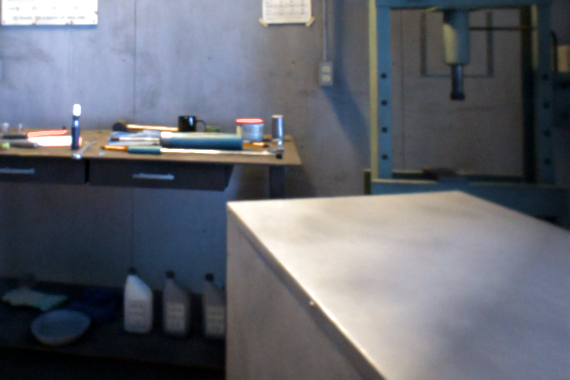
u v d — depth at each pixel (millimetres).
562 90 1766
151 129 2238
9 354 2054
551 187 1714
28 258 2418
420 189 1795
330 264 953
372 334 702
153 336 1849
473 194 1766
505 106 2113
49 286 2258
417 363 635
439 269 926
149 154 1746
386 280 880
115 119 2382
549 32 1768
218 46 2320
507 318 753
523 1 1779
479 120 2128
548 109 1757
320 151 2226
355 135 2205
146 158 1679
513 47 2119
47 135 2189
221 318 1820
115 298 2063
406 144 2170
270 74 2276
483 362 644
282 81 2266
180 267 2300
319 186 2219
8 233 2440
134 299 1874
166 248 2314
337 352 731
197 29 2339
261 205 1345
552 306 799
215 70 2317
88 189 2386
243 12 2309
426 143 2157
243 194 2270
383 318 747
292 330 902
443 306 783
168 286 1864
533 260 972
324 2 2226
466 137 2133
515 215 1255
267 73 2278
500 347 679
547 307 795
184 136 1851
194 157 1695
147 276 2322
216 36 2323
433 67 2167
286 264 953
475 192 1765
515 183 1888
